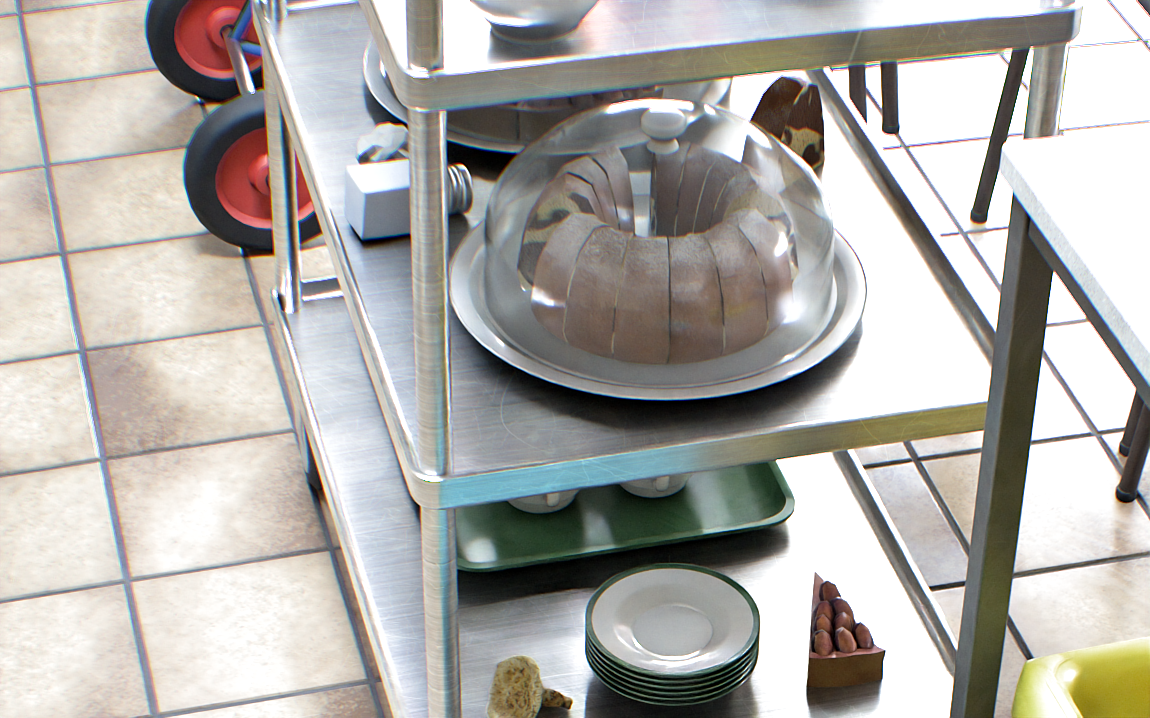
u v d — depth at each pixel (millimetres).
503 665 2240
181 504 2757
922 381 2081
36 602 2632
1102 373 3019
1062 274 1656
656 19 1822
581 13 1769
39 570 2668
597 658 2253
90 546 2700
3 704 2522
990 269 3163
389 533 2420
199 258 3093
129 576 2671
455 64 1762
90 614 2624
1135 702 1962
